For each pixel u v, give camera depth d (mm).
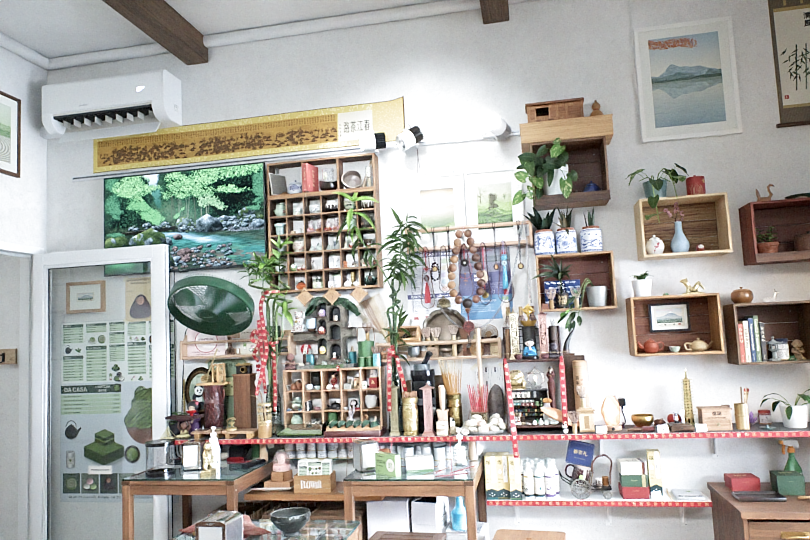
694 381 3387
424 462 3153
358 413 3734
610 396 3298
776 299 3231
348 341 3781
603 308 3380
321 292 3838
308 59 3977
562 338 3539
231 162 4005
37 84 4259
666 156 3507
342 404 3609
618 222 3530
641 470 3258
